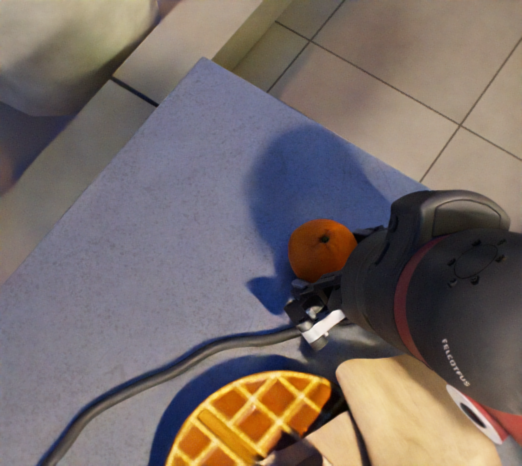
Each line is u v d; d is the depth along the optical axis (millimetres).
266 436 705
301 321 681
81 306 792
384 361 727
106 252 813
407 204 586
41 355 774
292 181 841
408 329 540
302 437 705
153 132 863
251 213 828
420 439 684
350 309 652
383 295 577
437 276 505
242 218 826
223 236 818
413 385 723
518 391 459
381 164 848
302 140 858
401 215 592
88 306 792
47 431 747
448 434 706
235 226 822
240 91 881
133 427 749
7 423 750
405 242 577
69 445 735
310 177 842
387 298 570
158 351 775
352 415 678
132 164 849
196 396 759
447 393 735
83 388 762
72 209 830
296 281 772
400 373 726
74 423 741
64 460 738
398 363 734
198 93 880
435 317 493
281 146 856
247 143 857
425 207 565
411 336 525
